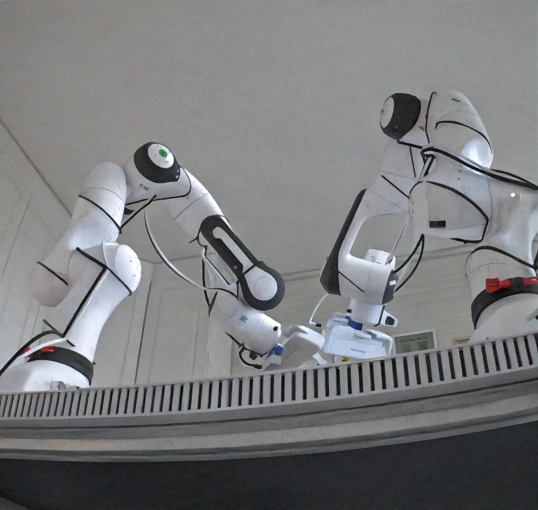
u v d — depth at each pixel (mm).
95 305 1008
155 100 2347
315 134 2492
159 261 3278
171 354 2854
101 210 1131
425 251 3143
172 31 2066
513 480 994
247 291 1276
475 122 960
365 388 581
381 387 576
